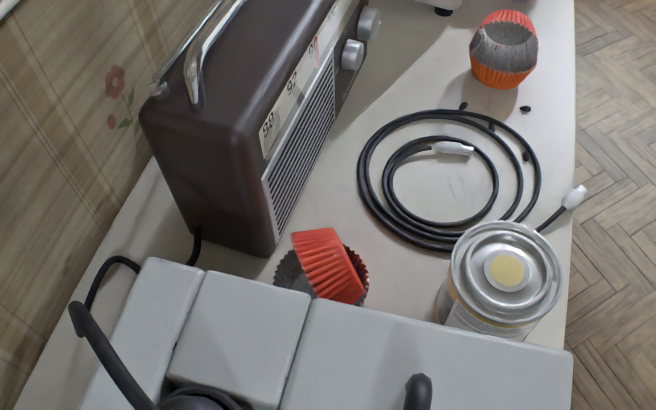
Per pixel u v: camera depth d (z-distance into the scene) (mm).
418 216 432
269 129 328
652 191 1394
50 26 319
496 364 243
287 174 385
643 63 1691
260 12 357
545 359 243
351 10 433
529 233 345
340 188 456
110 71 395
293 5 360
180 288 271
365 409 234
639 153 1471
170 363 249
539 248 335
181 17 477
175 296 269
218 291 270
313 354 250
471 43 502
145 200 456
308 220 439
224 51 335
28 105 319
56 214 372
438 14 584
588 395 1098
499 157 469
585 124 1538
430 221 428
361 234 430
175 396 210
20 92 309
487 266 332
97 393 241
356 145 482
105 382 244
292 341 254
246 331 257
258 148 321
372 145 475
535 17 582
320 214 442
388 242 425
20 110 313
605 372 1124
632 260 1278
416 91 518
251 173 325
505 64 522
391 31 571
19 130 316
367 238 428
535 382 237
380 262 415
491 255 337
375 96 515
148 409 161
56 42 329
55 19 321
